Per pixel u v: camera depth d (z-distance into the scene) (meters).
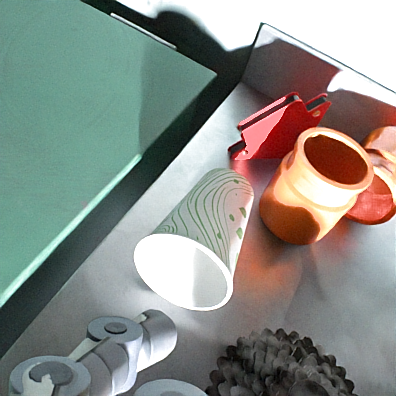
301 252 0.391
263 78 0.515
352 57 0.460
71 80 0.427
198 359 0.306
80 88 0.423
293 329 0.340
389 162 0.391
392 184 0.375
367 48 0.445
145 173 0.471
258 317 0.339
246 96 0.518
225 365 0.305
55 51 0.448
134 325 0.136
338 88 0.477
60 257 0.365
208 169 0.425
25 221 0.317
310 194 0.342
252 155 0.446
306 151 0.380
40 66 0.428
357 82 0.462
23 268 0.295
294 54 0.475
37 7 0.491
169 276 0.336
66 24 0.483
